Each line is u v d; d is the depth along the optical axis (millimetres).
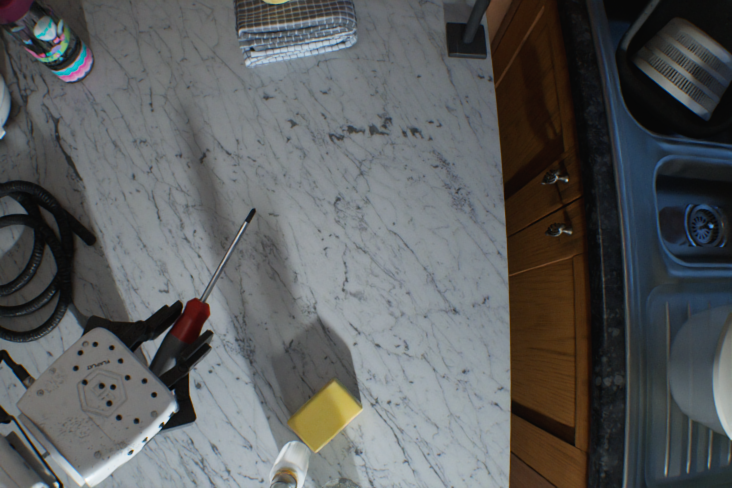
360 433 579
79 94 649
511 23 990
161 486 561
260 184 629
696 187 704
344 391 557
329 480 568
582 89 638
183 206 622
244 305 603
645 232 605
